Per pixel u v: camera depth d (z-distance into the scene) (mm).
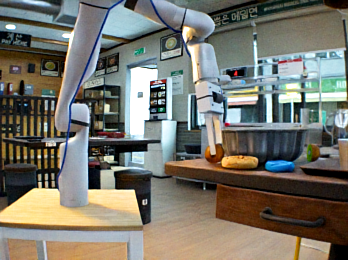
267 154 736
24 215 761
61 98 858
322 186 499
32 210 818
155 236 2150
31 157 3472
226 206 665
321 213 498
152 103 5133
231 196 655
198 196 3519
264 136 727
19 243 1818
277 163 634
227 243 1992
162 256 1783
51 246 1836
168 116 4882
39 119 4830
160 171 4853
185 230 2292
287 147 726
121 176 2390
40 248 1105
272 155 727
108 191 1147
